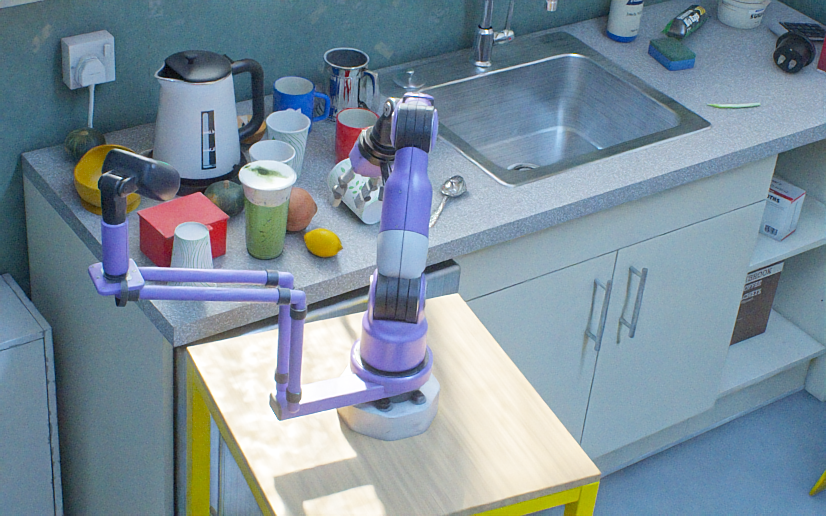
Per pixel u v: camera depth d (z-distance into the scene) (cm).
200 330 238.7
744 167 308.9
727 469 357.1
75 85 269.6
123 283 187.0
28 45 264.4
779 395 380.5
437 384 221.2
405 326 210.3
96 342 267.5
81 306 269.1
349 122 280.6
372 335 211.2
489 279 280.1
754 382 360.7
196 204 250.9
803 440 368.4
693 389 342.2
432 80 311.3
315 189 272.5
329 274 250.5
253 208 246.5
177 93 258.9
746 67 329.1
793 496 351.1
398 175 206.9
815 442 368.1
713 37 340.7
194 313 238.5
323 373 228.4
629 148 293.8
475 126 320.8
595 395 320.4
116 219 183.3
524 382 230.6
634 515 341.4
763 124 307.6
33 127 273.5
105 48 268.4
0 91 265.8
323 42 302.2
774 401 380.2
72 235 263.1
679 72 324.4
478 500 208.0
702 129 303.0
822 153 356.9
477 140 323.0
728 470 356.8
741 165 308.0
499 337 290.9
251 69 267.9
